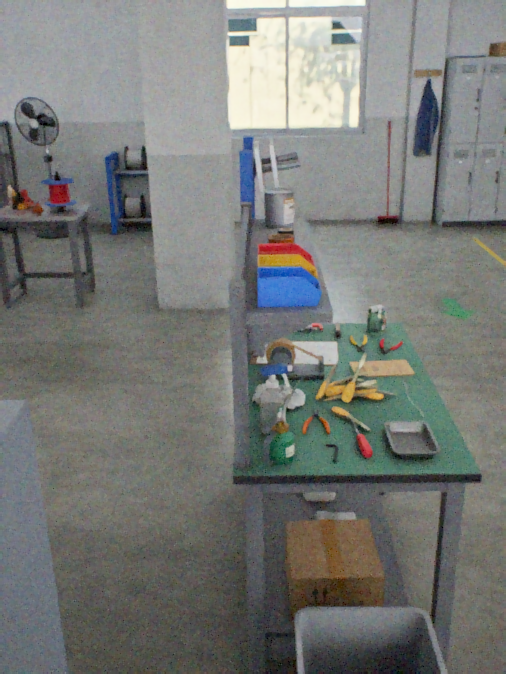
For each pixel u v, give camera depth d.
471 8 7.645
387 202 8.252
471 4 7.630
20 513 1.198
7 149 8.249
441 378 4.273
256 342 1.770
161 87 4.933
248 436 1.852
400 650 1.926
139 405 4.009
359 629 1.906
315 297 1.736
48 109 8.077
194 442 3.606
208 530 2.926
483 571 2.669
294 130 8.245
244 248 2.061
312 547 2.272
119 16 7.708
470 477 1.850
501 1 7.618
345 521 2.398
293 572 2.164
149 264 6.836
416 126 7.943
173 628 2.427
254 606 2.057
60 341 4.965
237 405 1.817
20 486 1.199
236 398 1.810
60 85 7.979
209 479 3.283
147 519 3.005
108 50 7.836
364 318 5.292
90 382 4.314
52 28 7.762
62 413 3.936
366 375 2.411
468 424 3.732
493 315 5.299
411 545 2.815
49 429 3.766
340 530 2.353
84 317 5.429
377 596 2.169
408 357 2.567
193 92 4.942
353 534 2.332
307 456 1.937
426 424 2.033
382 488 1.904
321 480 1.859
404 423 2.047
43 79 7.958
